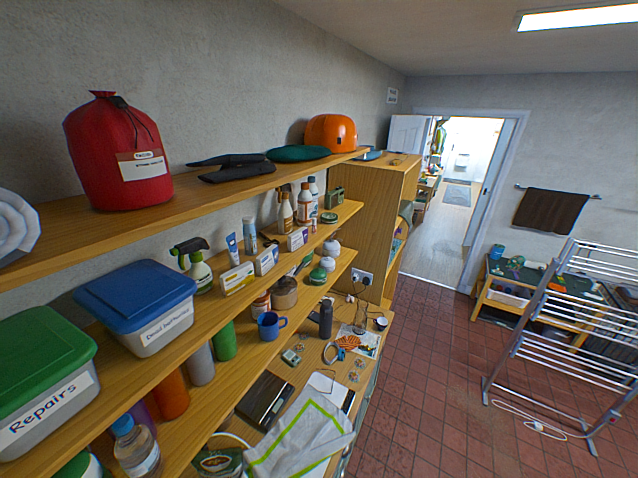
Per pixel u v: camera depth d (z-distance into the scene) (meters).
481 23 0.971
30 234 0.298
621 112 1.952
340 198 1.348
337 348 1.354
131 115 0.410
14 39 0.397
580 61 1.588
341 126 1.024
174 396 0.750
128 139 0.401
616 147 2.034
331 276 1.307
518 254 2.667
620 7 0.738
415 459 1.616
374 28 1.075
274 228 1.076
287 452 0.935
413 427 1.779
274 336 0.932
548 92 2.103
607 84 1.933
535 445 1.704
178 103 0.642
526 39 1.159
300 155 0.855
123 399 0.442
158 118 0.609
